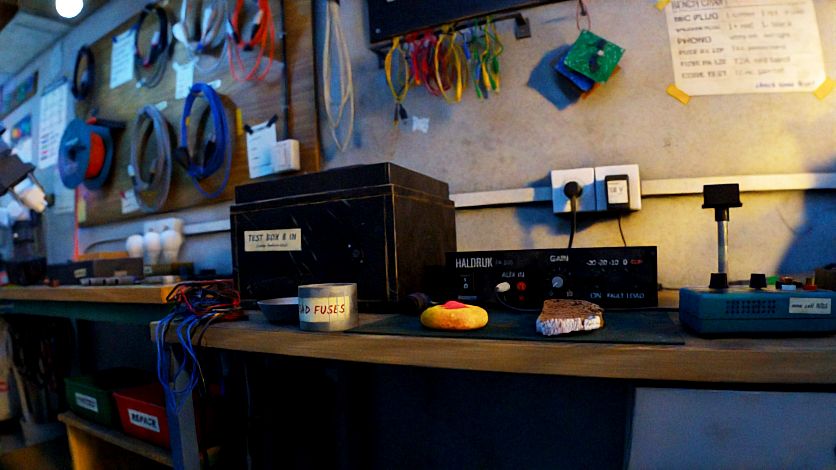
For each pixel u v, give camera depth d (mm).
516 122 968
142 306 904
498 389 1038
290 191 799
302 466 1366
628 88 832
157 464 1456
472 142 1026
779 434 310
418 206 780
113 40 1723
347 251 743
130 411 1025
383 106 1136
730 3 694
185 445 746
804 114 649
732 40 705
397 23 1078
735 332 360
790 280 351
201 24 1438
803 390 302
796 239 683
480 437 1068
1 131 1091
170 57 1531
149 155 1618
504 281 696
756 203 721
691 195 789
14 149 2358
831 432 284
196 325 662
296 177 791
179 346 743
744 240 740
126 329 1802
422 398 1143
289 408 1150
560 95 910
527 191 954
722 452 338
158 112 1494
